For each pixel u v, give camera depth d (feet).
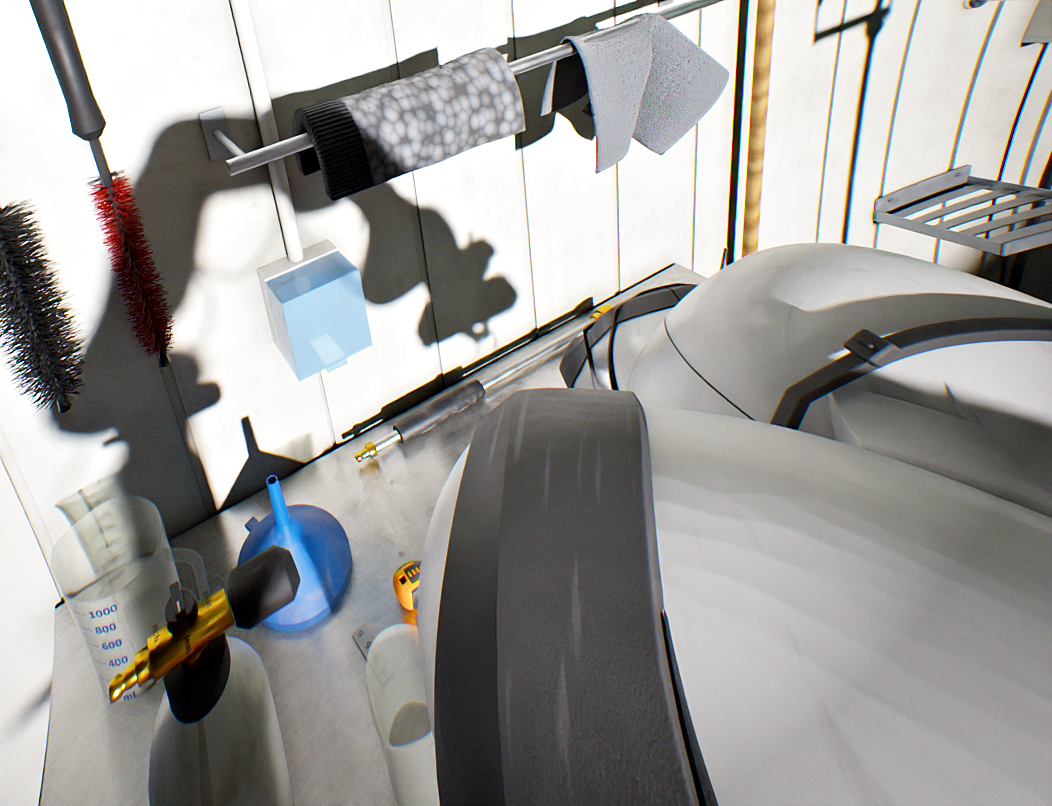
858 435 0.539
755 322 0.634
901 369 0.569
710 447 0.444
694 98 2.717
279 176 2.444
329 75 2.508
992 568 0.387
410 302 2.990
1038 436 0.541
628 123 2.581
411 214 2.881
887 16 4.053
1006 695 0.351
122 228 2.128
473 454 0.495
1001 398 0.553
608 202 3.413
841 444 0.470
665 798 0.342
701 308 0.695
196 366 2.577
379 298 2.904
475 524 0.441
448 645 0.419
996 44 4.528
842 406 0.562
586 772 0.354
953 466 0.516
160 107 2.249
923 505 0.413
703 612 0.369
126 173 2.257
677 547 0.390
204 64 2.278
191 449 2.682
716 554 0.384
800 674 0.353
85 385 2.392
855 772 0.340
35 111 2.079
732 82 3.609
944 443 0.535
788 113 3.917
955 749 0.342
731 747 0.348
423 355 3.110
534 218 3.205
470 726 0.394
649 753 0.347
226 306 2.568
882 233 4.728
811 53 3.856
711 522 0.396
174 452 2.634
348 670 2.171
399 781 1.964
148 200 2.316
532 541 0.408
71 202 2.201
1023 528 0.418
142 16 2.147
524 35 2.883
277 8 2.345
